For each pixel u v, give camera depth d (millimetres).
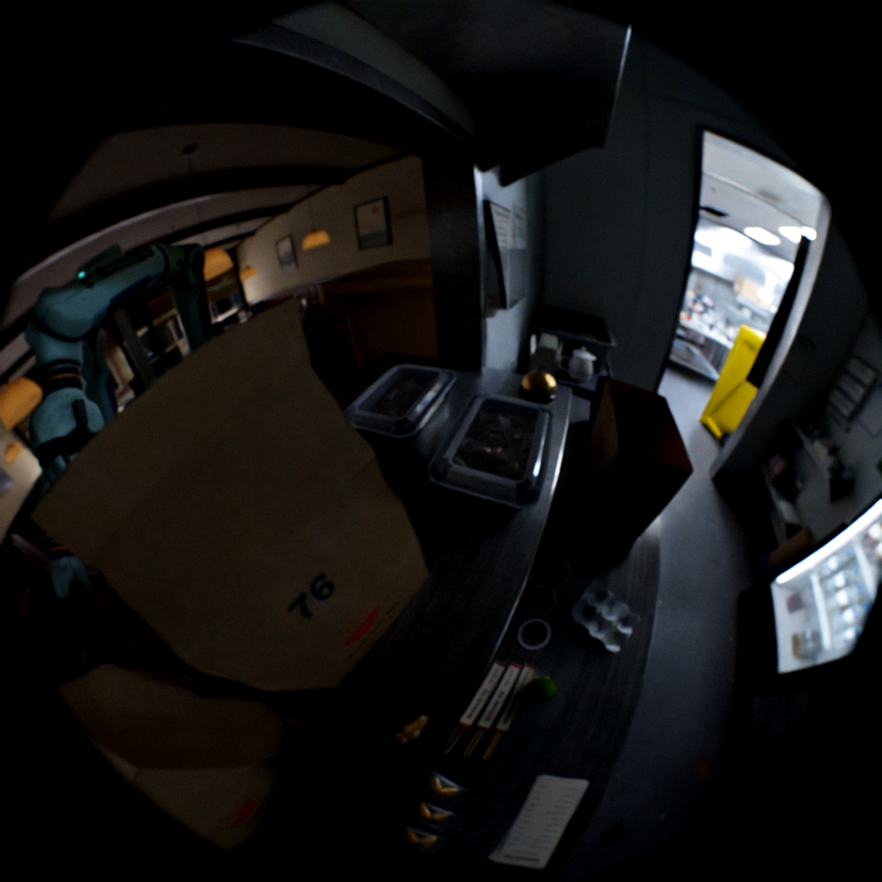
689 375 2846
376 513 181
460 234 460
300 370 146
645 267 962
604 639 330
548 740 225
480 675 211
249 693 158
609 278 1150
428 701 190
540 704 286
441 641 246
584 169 725
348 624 177
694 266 3083
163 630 60
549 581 444
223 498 107
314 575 140
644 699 583
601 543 515
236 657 91
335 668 185
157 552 72
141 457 67
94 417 113
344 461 157
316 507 142
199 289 345
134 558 61
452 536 350
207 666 72
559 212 1011
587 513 525
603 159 619
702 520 1232
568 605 428
